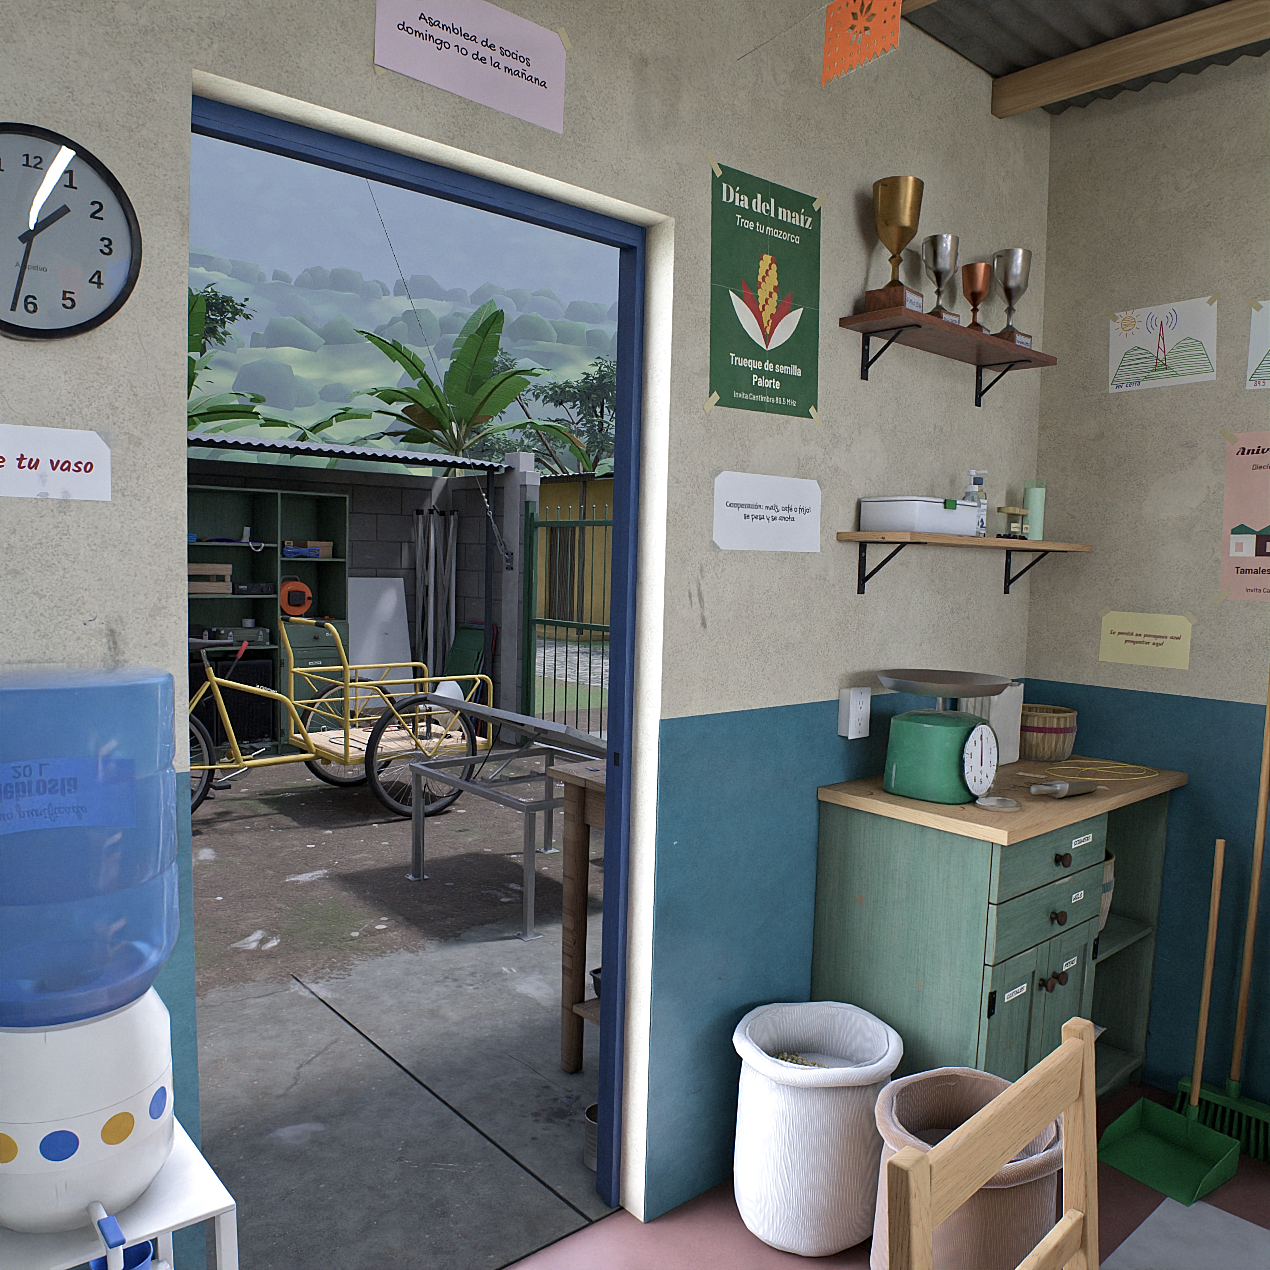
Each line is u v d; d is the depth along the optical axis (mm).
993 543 2395
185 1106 1443
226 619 7013
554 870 4506
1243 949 2510
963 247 2570
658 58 1863
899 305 2195
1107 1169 2304
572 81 1741
